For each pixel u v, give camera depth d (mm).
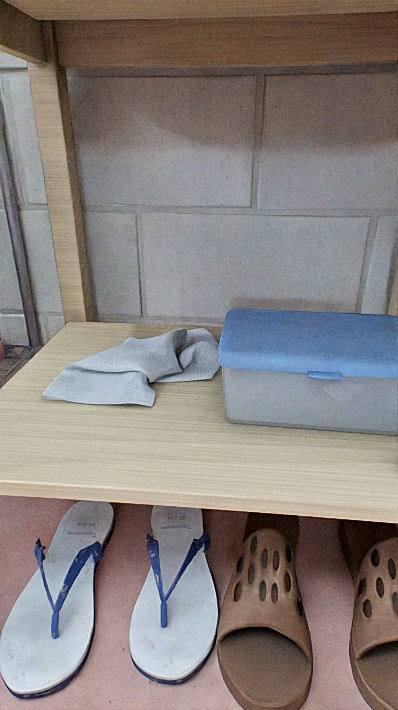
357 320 559
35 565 598
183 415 524
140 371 578
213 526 656
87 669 482
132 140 738
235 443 476
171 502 415
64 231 738
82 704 453
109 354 609
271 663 464
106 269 833
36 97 660
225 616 489
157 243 804
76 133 742
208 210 776
